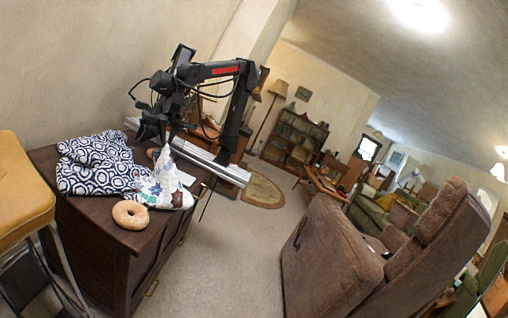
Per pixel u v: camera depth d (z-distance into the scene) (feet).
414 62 6.588
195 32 3.700
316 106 13.590
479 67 3.304
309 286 2.527
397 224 5.999
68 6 0.923
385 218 6.867
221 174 2.759
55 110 1.444
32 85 0.977
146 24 2.251
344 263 2.133
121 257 1.089
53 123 1.475
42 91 1.153
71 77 1.497
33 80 0.966
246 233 4.897
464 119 7.047
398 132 19.323
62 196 0.993
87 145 1.413
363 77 11.744
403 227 5.755
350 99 13.338
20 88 0.811
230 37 5.144
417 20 3.871
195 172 2.535
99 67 1.863
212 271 3.226
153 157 1.845
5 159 0.471
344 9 6.205
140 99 3.110
